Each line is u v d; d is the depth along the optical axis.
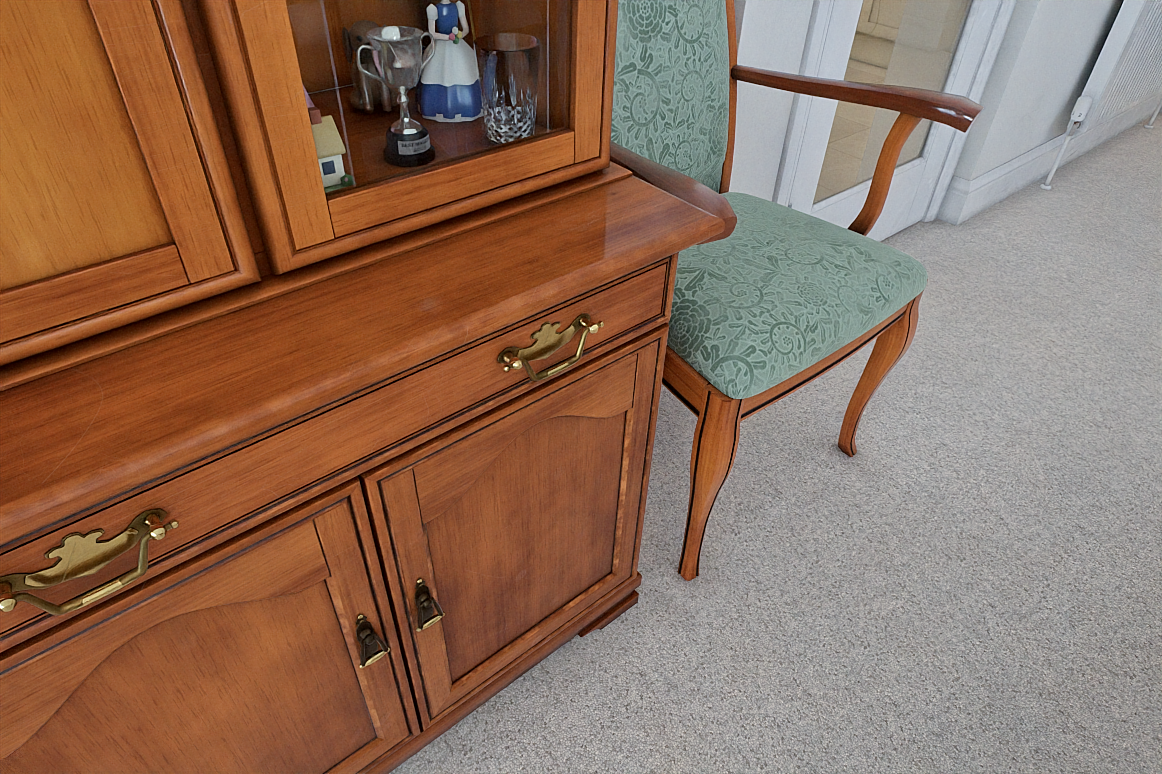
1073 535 1.394
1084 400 1.708
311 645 0.748
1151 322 1.972
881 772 1.048
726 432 1.049
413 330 0.598
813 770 1.048
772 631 1.219
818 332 1.068
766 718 1.105
